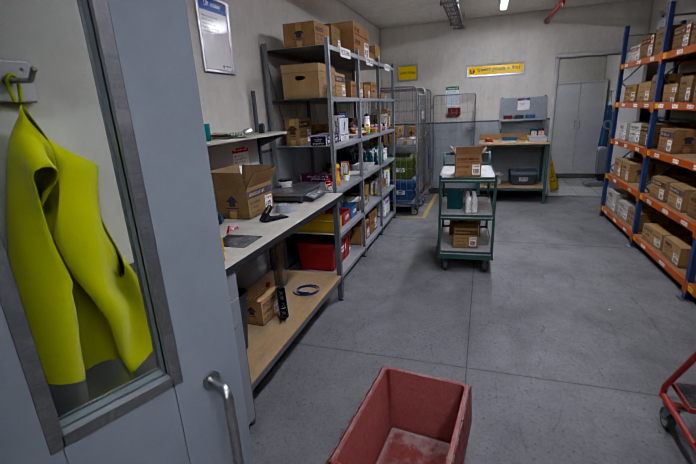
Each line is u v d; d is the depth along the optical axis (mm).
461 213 3651
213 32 2591
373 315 3013
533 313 2926
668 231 3626
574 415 1970
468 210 3646
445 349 2551
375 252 4319
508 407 2042
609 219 5049
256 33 3081
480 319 2881
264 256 3347
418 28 6352
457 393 1777
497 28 6023
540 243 4335
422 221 5380
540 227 4875
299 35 3084
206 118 2572
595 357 2399
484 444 1829
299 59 3737
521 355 2452
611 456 1737
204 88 2541
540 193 6503
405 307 3108
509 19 5944
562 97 7341
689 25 3226
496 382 2228
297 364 2476
